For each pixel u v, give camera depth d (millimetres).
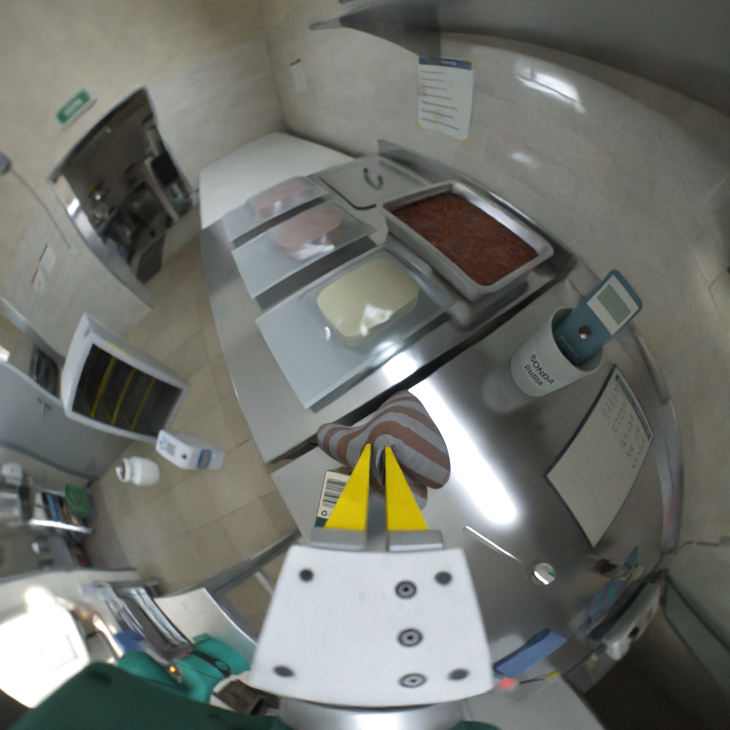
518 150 326
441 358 392
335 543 90
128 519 985
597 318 208
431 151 535
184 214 2465
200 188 846
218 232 570
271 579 916
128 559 800
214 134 911
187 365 1443
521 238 423
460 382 354
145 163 1273
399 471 151
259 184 722
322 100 676
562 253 394
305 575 66
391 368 370
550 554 235
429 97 364
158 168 1543
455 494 294
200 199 774
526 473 293
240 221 576
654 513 182
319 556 77
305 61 422
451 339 382
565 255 390
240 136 1057
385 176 605
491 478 297
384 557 78
